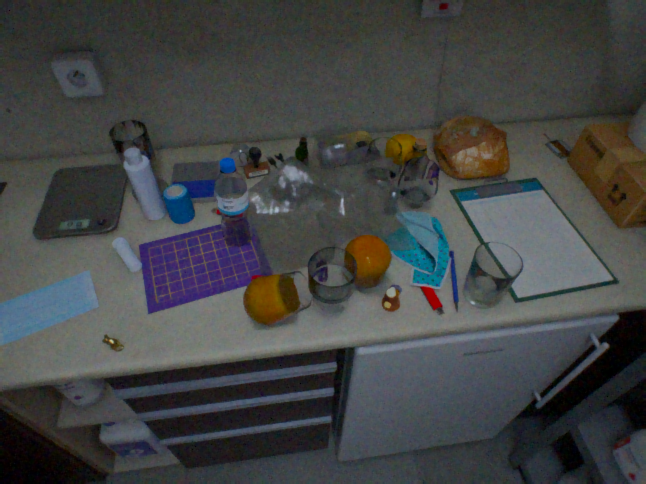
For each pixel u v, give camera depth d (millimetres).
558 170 1075
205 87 1000
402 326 787
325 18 920
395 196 927
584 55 1077
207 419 1069
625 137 984
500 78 1094
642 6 1000
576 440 1115
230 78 992
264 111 1070
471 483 1431
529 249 903
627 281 859
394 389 984
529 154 1114
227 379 895
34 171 1045
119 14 857
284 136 1135
